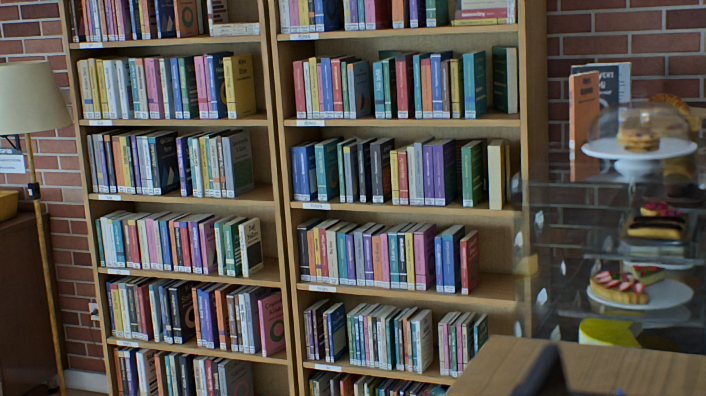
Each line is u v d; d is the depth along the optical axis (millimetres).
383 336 3401
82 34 3682
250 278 3581
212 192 3578
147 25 3517
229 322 3672
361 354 3462
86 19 3626
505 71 3125
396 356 3410
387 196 3330
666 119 2669
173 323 3802
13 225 4094
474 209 3130
